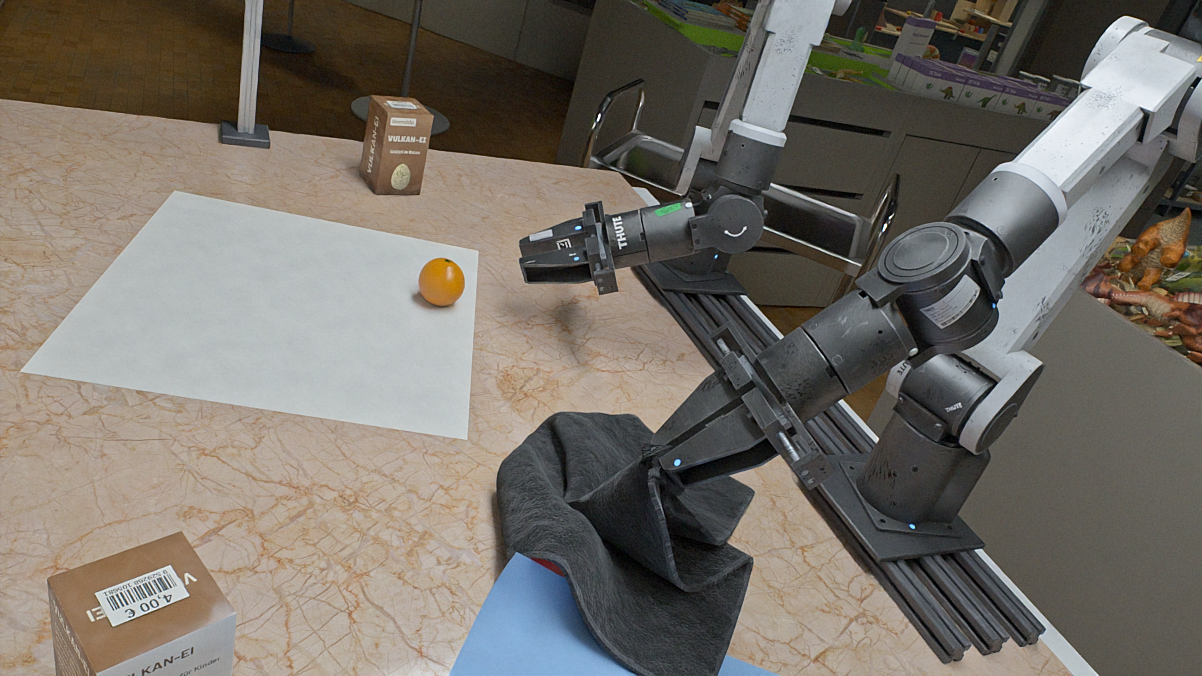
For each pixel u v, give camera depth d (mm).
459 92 4613
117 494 581
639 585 635
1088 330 1540
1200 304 1442
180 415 662
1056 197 553
